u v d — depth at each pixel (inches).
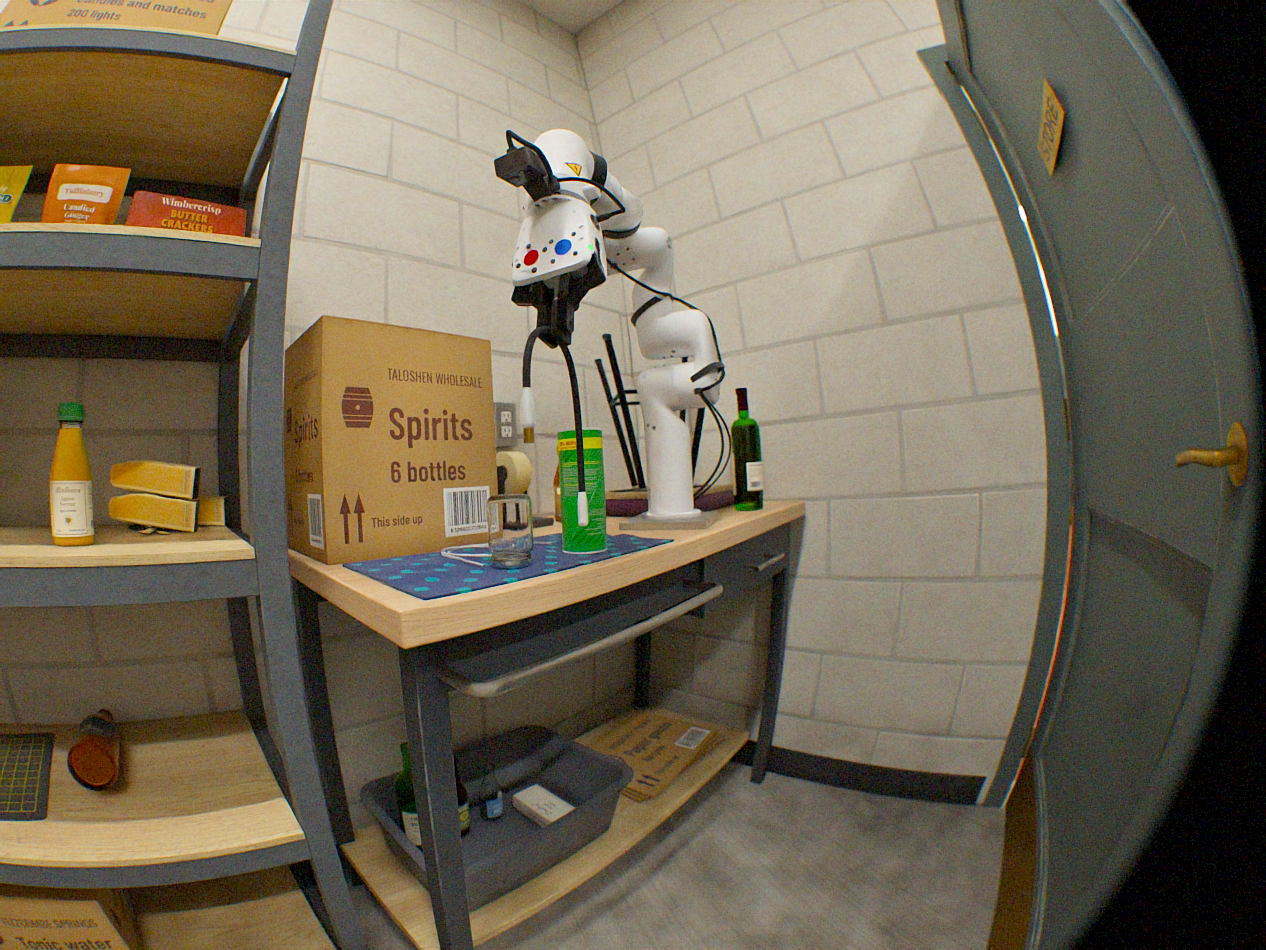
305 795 18.83
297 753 19.06
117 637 27.21
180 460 31.93
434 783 18.29
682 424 36.19
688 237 56.89
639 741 47.83
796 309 45.82
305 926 22.34
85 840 12.46
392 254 44.37
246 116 25.85
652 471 36.71
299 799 18.61
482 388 34.18
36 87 15.17
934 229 31.10
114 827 14.45
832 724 39.24
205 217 23.07
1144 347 6.63
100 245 15.63
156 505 24.27
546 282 19.97
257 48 19.79
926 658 31.78
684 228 57.25
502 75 56.31
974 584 28.66
